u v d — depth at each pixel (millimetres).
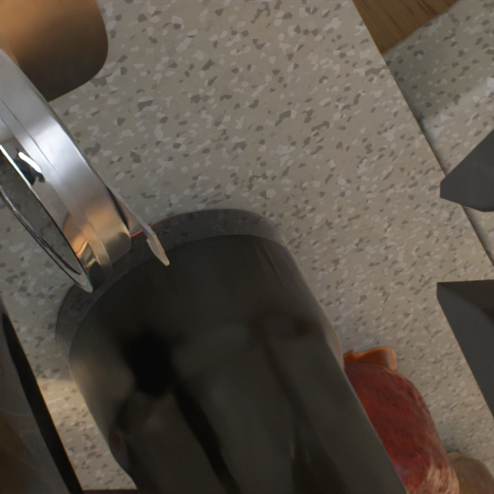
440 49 433
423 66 432
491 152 104
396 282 479
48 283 394
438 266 483
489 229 480
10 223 368
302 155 402
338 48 375
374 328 495
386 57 441
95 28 329
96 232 271
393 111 406
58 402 441
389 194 437
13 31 319
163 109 362
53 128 260
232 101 371
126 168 372
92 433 463
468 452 614
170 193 389
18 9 314
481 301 111
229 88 367
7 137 255
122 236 278
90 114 351
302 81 378
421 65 433
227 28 350
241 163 393
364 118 403
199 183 391
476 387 568
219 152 385
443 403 566
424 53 435
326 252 446
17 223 369
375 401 480
